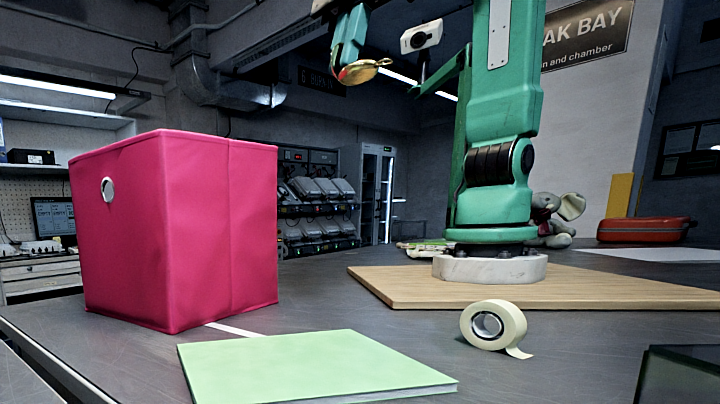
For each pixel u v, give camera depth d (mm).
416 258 1219
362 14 453
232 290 617
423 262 1119
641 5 1383
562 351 398
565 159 1603
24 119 2912
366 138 5990
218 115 3799
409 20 4243
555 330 464
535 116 649
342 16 472
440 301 583
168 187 497
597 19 1468
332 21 518
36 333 592
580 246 1275
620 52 1437
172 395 350
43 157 2811
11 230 2974
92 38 3062
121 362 443
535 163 1679
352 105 5379
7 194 2922
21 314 737
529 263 655
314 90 4829
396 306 601
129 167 534
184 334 540
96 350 492
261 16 2820
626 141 1464
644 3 1377
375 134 6135
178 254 525
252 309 656
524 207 668
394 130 6323
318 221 4650
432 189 6723
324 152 4861
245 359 401
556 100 1595
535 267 659
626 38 1421
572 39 1528
